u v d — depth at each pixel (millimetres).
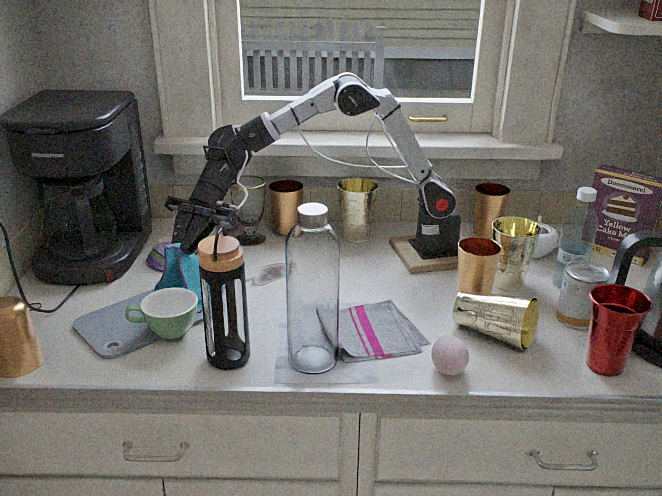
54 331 1154
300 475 1127
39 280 1309
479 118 1501
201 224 1188
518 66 1387
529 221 1284
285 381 1037
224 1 1394
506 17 1383
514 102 1422
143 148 1504
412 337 1142
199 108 1439
